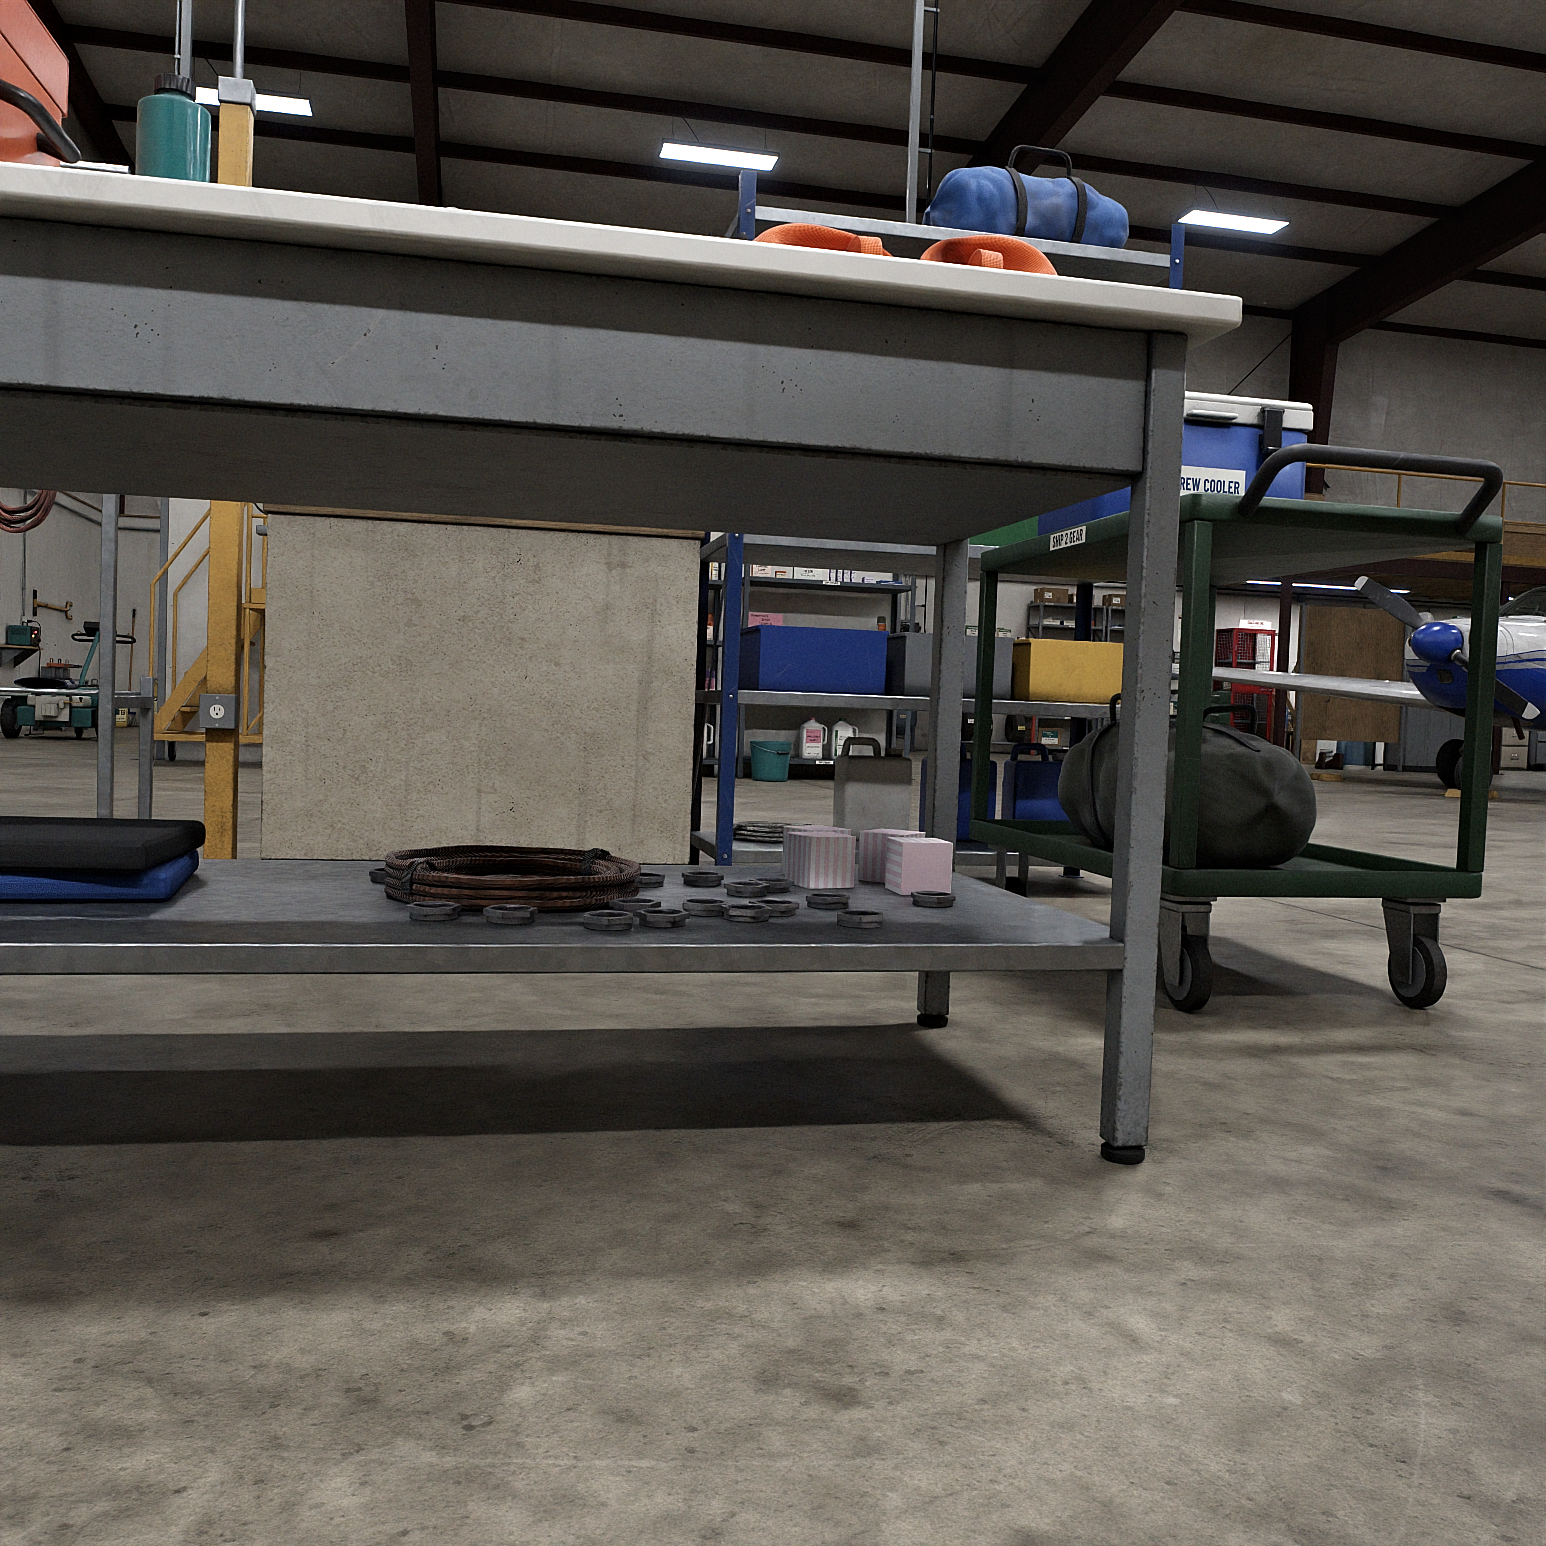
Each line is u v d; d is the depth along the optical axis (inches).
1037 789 156.51
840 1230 50.11
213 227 48.67
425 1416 35.97
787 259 52.04
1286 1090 71.68
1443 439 815.16
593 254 50.56
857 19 511.08
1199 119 577.43
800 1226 50.36
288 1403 36.33
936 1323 42.69
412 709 130.33
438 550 130.08
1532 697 399.75
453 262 51.35
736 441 54.36
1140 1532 31.94
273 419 51.60
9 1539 29.95
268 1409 35.98
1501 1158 61.30
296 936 52.53
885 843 75.94
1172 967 90.65
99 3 506.91
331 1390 37.11
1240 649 757.01
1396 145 595.03
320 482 66.73
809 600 387.97
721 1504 32.49
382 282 50.85
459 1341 40.28
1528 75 537.59
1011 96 562.42
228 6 507.37
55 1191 50.82
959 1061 75.35
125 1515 31.04
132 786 256.87
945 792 82.73
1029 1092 69.59
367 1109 62.54
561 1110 63.57
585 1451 34.59
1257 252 695.46
